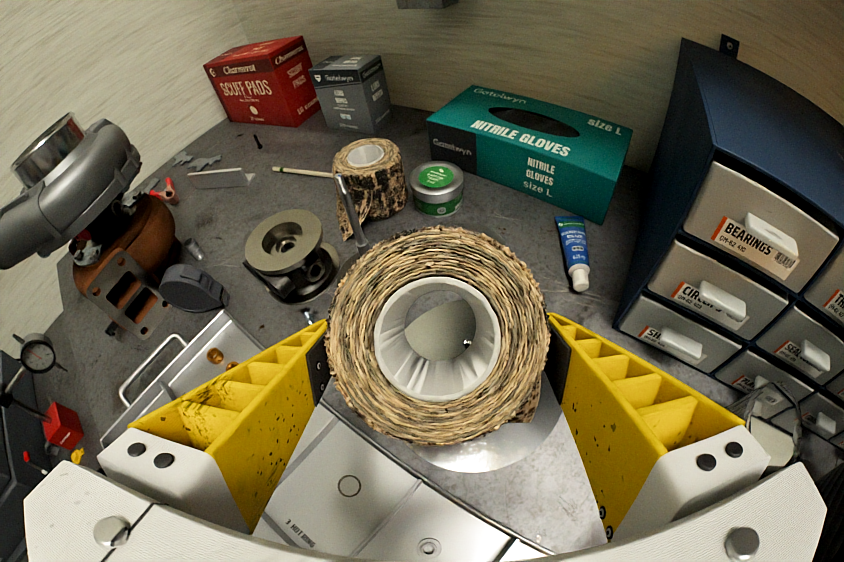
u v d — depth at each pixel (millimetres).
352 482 224
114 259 315
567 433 208
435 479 215
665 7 205
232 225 473
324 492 222
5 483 230
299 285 354
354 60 488
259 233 355
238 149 634
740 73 147
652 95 290
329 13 539
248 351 325
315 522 206
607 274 285
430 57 488
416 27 460
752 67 153
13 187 456
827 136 74
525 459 206
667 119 268
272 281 323
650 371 64
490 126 376
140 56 571
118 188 307
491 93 430
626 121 341
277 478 78
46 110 461
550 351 106
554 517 169
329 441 250
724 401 162
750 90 129
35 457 327
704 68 158
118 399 317
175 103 685
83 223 280
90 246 364
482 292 107
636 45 265
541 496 183
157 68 614
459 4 386
